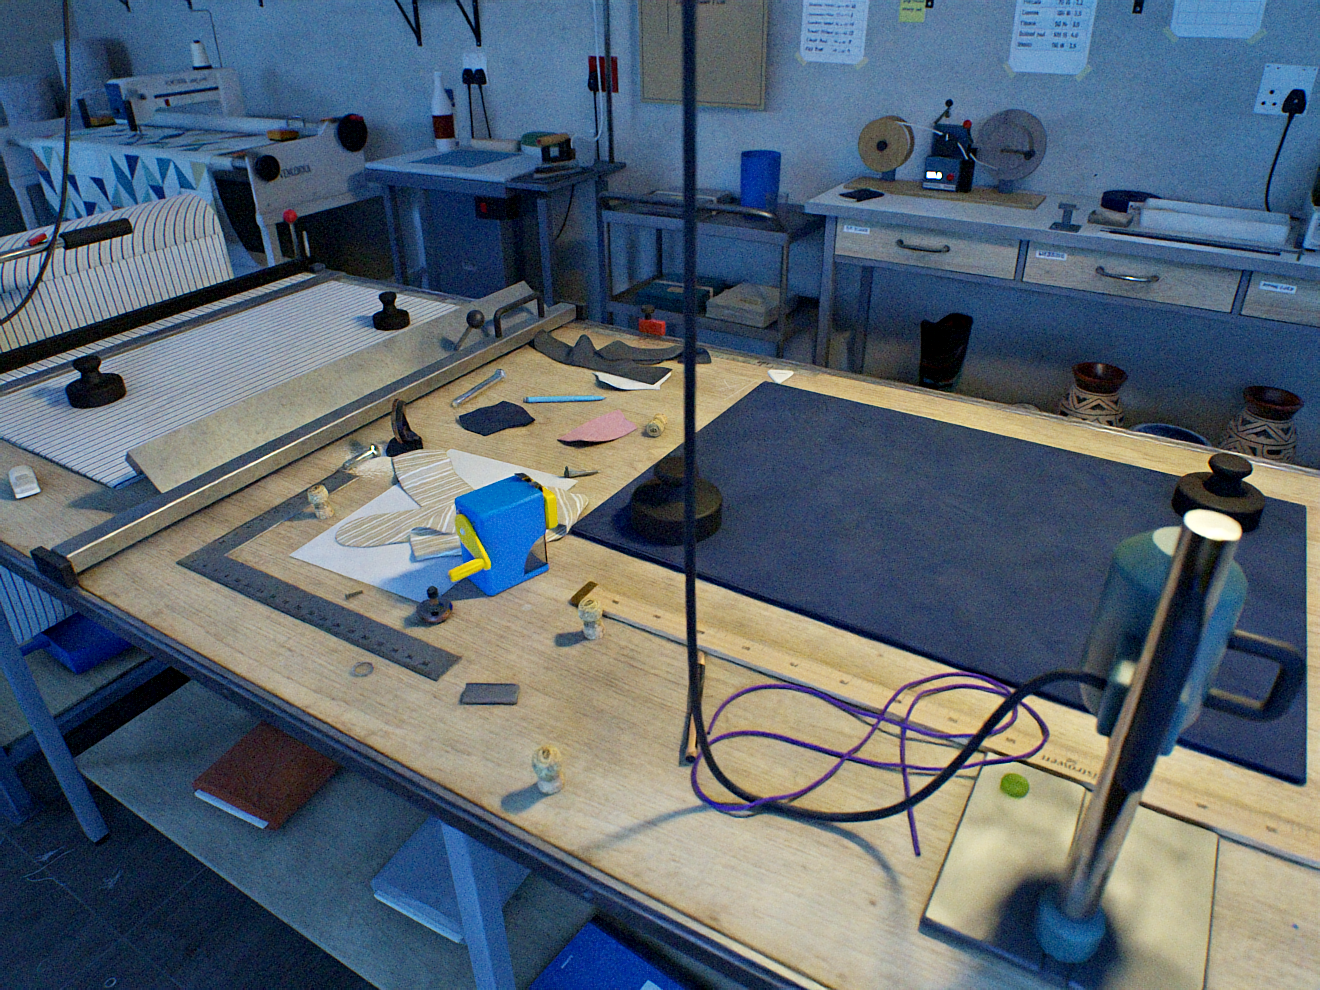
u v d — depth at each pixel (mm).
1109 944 589
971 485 1134
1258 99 2234
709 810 708
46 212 4564
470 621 921
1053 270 2282
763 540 1031
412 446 1248
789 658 854
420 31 3512
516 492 948
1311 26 2118
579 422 1326
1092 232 2184
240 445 1183
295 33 3858
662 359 1529
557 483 1167
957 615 906
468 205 3288
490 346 1500
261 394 1240
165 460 1114
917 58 2629
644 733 782
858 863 663
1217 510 1021
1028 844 662
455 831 856
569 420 1332
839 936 611
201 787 1546
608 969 1281
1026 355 2848
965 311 2889
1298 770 718
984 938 596
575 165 3048
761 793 722
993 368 2923
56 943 1537
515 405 1373
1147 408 2723
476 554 925
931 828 689
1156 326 2609
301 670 858
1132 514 1068
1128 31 2326
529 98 3389
